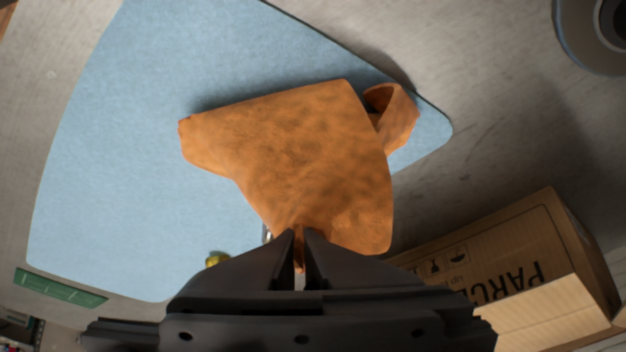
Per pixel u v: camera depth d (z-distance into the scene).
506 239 0.329
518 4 0.167
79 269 0.464
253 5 0.172
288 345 0.061
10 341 1.412
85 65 0.194
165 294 0.534
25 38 0.171
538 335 0.227
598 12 0.153
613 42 0.167
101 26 0.175
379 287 0.079
